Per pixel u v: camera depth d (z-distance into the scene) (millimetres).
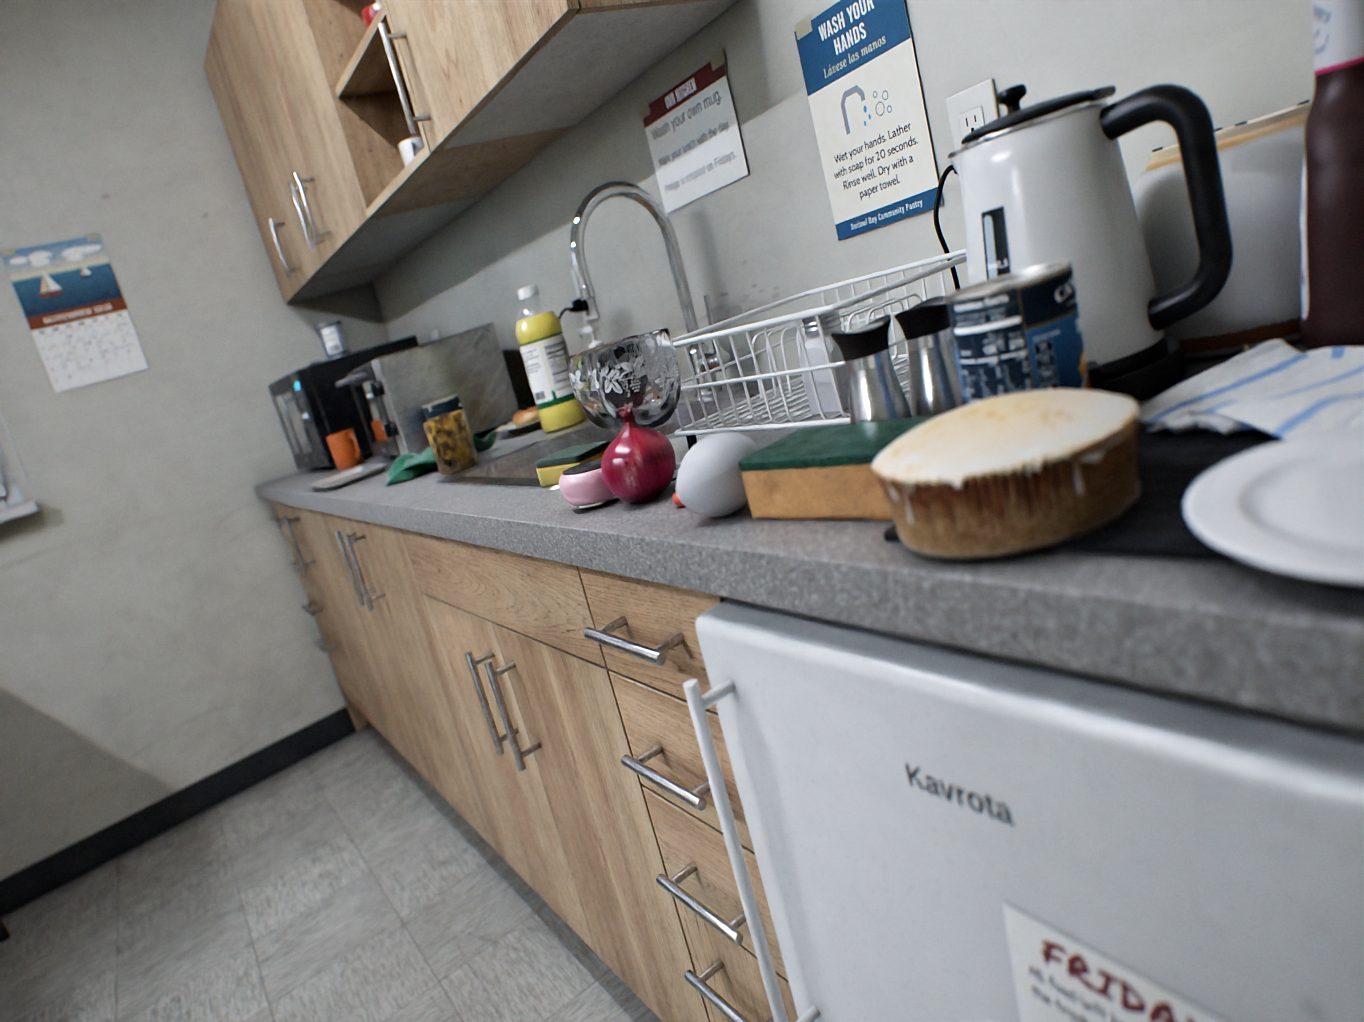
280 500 2617
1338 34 588
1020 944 529
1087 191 674
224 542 3032
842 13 1166
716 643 718
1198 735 399
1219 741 391
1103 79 929
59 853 2793
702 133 1473
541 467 1144
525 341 1739
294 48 2082
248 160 2845
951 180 1118
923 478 480
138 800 2915
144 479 2892
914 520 499
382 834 2480
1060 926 497
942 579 485
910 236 1198
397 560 1770
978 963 571
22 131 2680
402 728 2396
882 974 673
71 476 2780
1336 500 385
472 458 1655
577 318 2051
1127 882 447
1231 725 397
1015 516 460
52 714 2774
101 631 2840
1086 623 417
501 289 2346
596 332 1999
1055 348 582
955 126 1082
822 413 875
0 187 2655
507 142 1732
